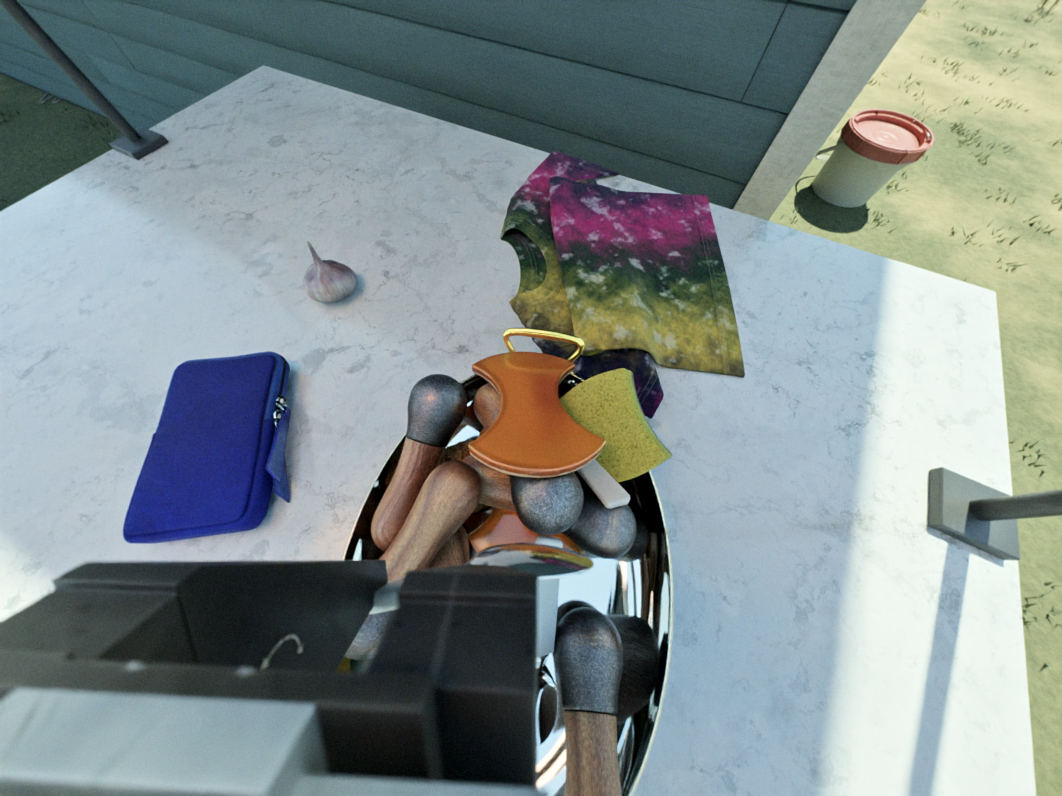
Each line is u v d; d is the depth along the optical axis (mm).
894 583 289
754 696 257
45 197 520
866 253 458
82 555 302
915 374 376
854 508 315
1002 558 293
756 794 234
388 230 483
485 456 223
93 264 457
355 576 123
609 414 285
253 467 307
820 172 1629
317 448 344
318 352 394
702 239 465
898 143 1430
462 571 69
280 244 472
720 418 355
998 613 279
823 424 352
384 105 630
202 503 292
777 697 256
